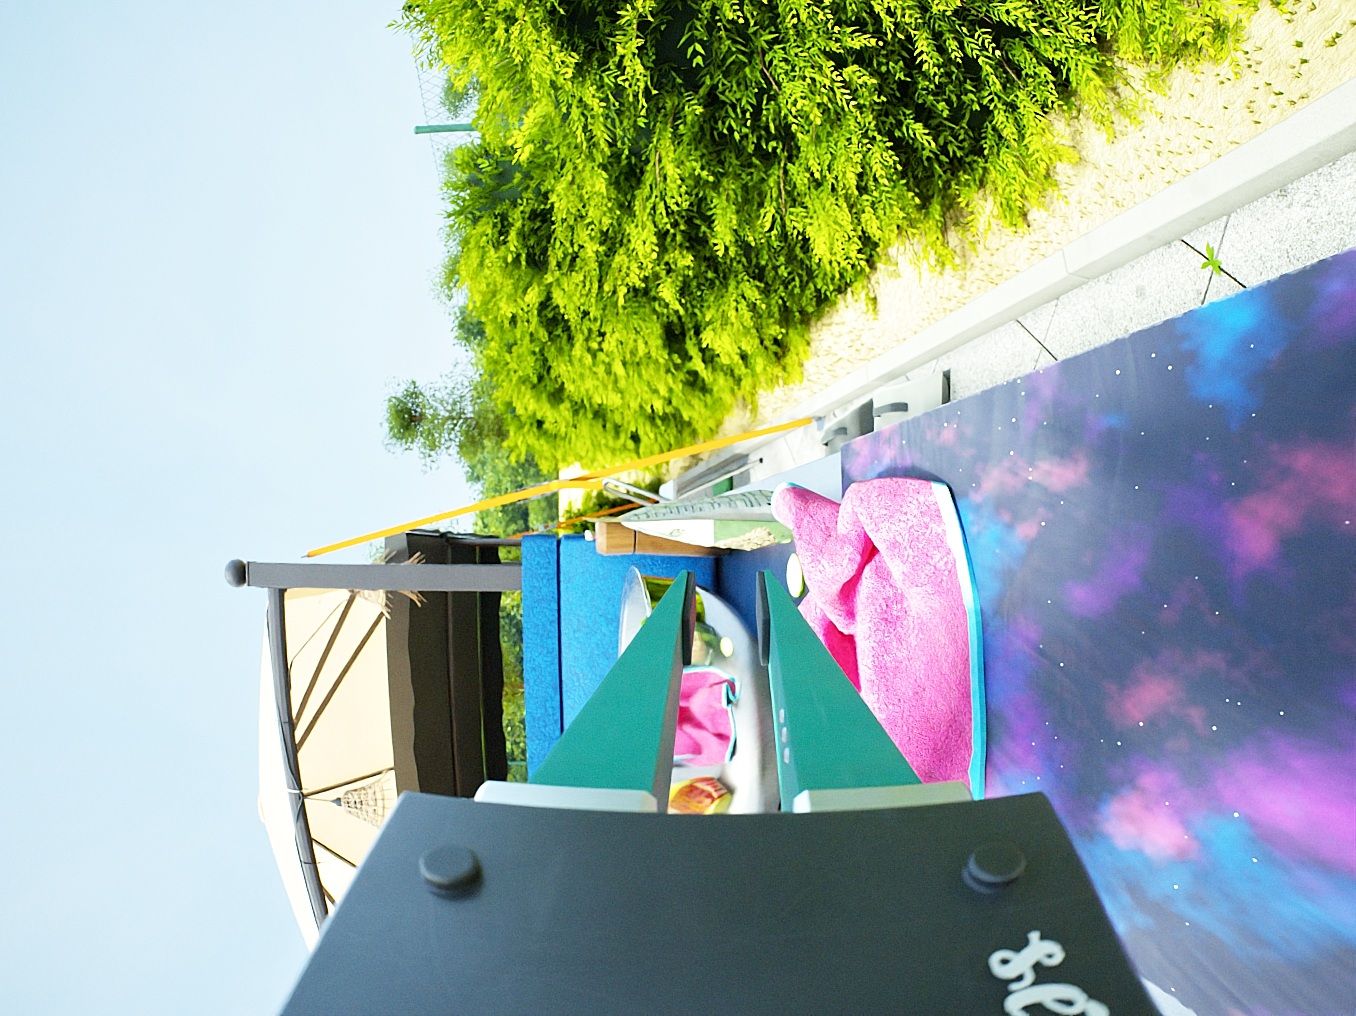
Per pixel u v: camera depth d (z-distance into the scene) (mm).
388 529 2480
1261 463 184
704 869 66
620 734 116
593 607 956
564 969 52
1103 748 266
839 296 2589
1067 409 303
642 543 903
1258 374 182
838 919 58
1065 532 306
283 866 3195
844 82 1286
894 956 52
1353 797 139
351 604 3837
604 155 1614
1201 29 690
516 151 1945
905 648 433
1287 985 151
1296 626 164
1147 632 247
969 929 54
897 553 420
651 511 597
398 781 3659
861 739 111
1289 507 170
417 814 73
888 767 103
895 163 1473
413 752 3637
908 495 421
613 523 900
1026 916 54
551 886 63
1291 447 168
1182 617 226
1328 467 153
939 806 73
